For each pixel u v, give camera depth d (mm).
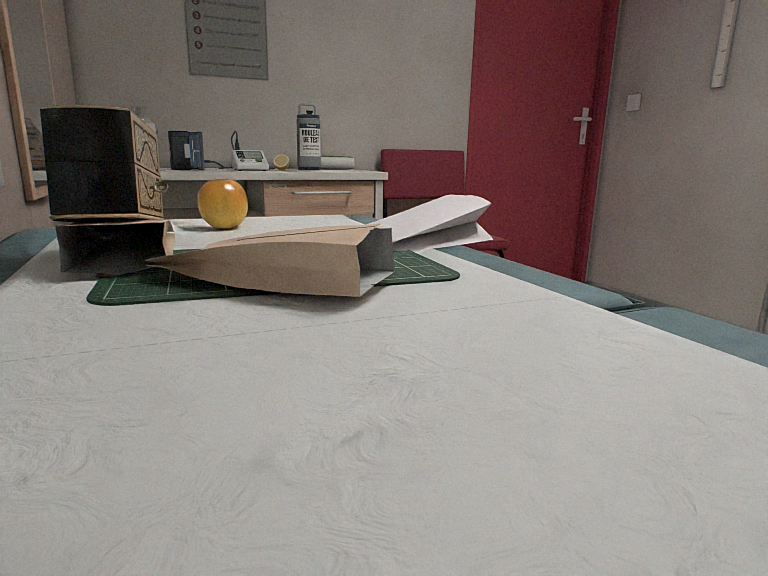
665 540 173
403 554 165
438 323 393
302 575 156
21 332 357
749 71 2176
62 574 155
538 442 231
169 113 2015
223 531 173
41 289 467
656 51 2567
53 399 262
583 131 2901
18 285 479
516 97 2682
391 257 508
